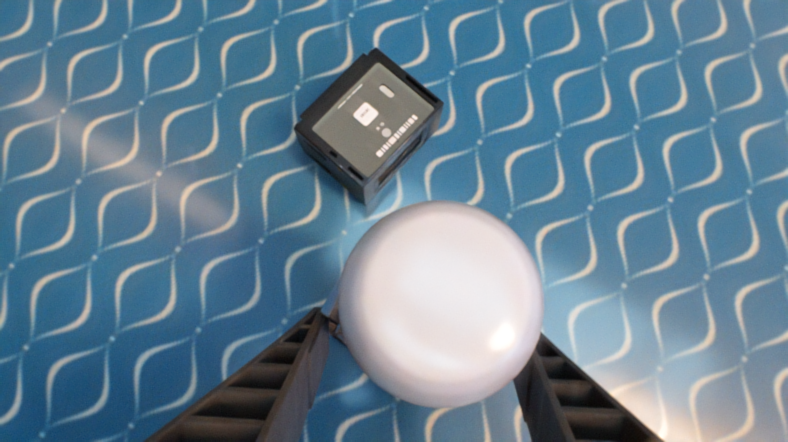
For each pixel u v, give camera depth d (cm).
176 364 22.7
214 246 23.8
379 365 9.3
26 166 24.7
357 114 22.2
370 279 9.4
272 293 23.4
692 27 26.3
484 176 24.5
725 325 23.0
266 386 14.9
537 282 9.6
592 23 26.3
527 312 9.3
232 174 24.6
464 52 26.0
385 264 9.4
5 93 25.5
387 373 9.3
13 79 25.7
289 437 13.8
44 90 25.5
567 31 26.2
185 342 22.9
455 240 9.5
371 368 9.6
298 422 14.9
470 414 22.2
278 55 25.9
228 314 23.2
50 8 26.6
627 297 23.3
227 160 24.7
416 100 22.4
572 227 24.0
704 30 26.2
